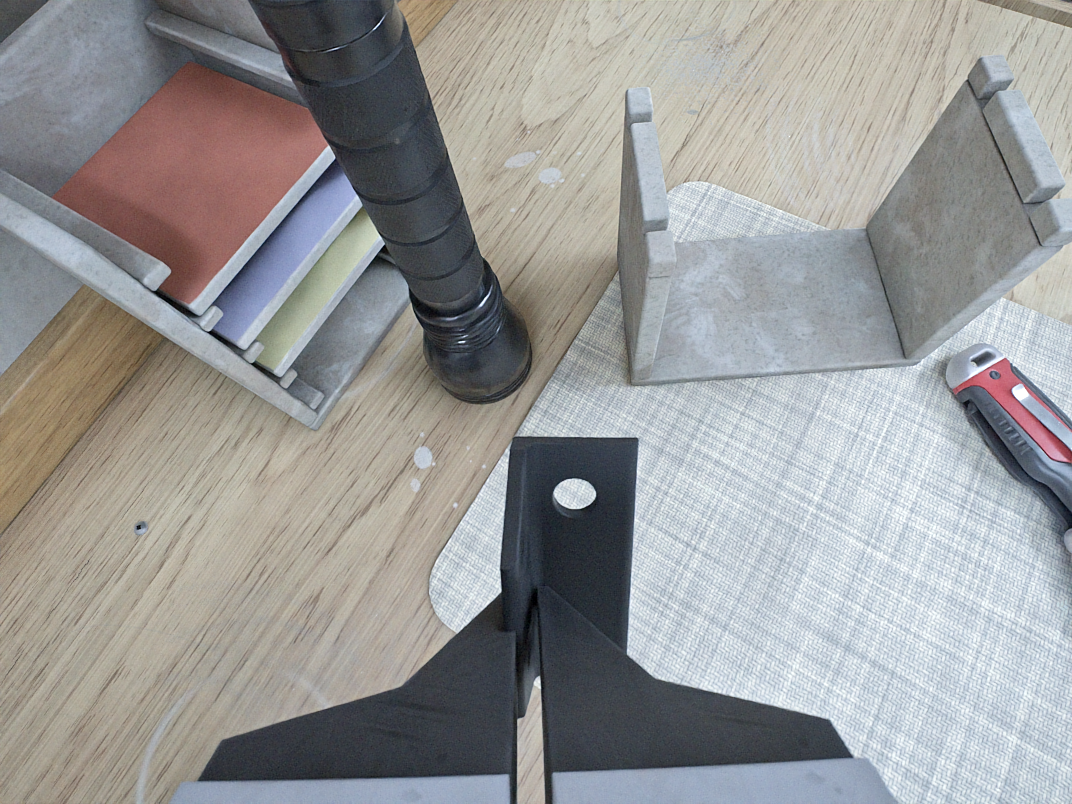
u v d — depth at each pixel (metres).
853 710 0.242
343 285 0.280
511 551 0.098
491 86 0.396
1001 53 0.365
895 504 0.270
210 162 0.234
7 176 0.211
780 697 0.246
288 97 0.249
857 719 0.241
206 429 0.322
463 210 0.201
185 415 0.326
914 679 0.244
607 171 0.360
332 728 0.073
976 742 0.233
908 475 0.274
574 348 0.315
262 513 0.301
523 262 0.341
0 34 0.228
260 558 0.292
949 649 0.246
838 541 0.267
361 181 0.167
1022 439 0.255
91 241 0.195
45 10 0.211
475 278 0.229
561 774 0.064
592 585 0.125
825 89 0.367
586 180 0.359
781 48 0.384
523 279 0.337
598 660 0.091
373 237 0.287
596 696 0.080
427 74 0.406
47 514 0.312
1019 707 0.236
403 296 0.331
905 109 0.356
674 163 0.357
